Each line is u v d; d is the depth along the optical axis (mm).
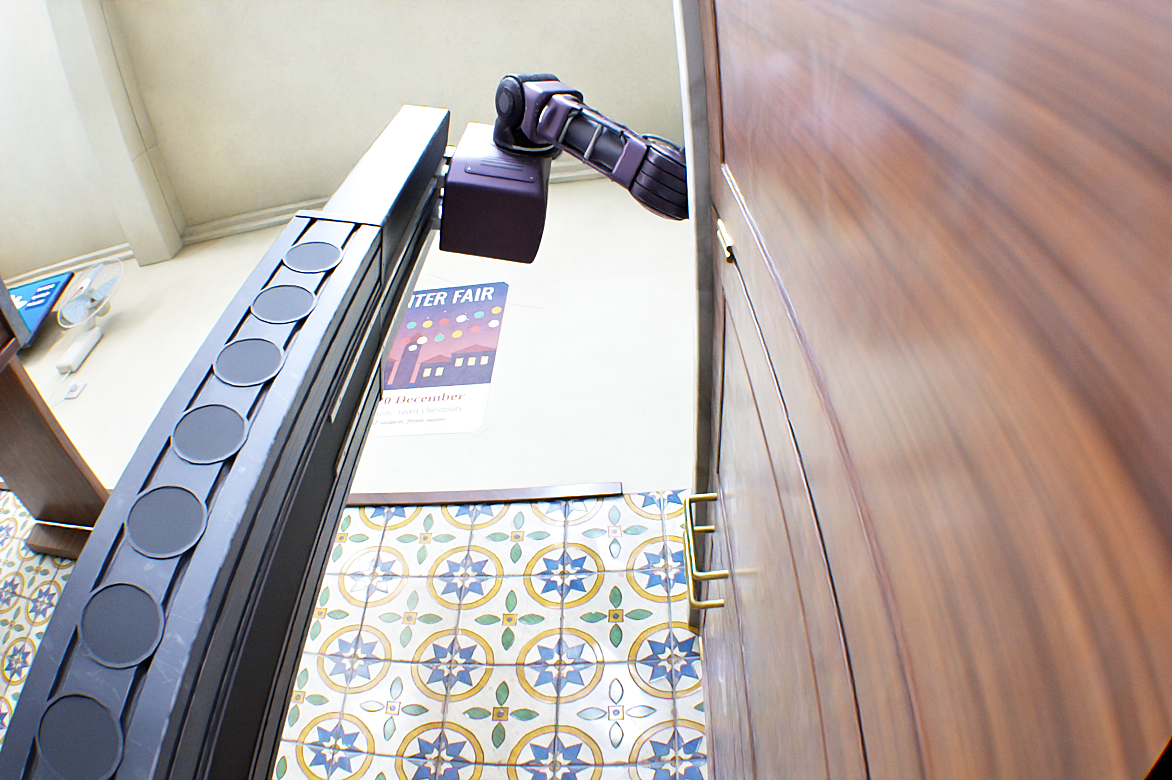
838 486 267
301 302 570
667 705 988
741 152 427
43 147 2664
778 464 395
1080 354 94
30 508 1418
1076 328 95
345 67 2485
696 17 492
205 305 2378
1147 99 61
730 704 625
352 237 678
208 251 2813
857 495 240
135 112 2494
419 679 1093
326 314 563
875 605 213
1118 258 78
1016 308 119
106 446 1766
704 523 906
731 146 461
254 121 2638
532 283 2091
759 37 318
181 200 2895
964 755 127
